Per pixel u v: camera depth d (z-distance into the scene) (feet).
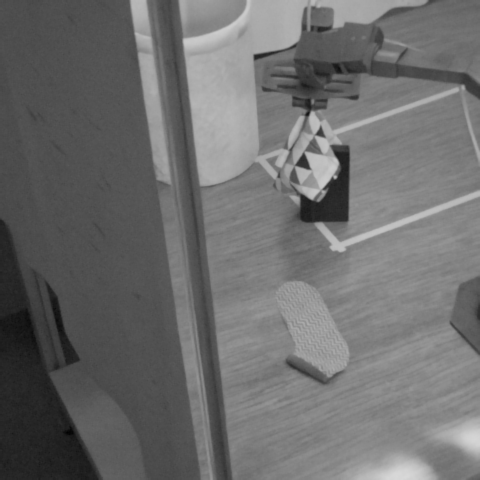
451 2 8.035
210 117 6.239
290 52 7.650
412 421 5.103
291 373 5.377
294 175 5.890
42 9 3.681
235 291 5.846
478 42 7.592
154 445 4.609
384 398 5.219
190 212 3.195
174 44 2.819
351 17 7.826
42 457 8.547
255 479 4.909
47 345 8.016
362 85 7.276
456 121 6.897
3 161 5.590
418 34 7.723
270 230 6.209
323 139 5.803
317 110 5.741
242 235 6.191
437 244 6.028
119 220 3.724
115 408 7.875
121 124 3.313
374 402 5.204
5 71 4.884
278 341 5.547
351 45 4.989
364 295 5.760
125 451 7.573
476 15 7.871
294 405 5.221
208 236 6.203
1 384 9.159
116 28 2.991
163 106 2.964
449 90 7.164
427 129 6.852
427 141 6.756
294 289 5.818
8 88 4.969
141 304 3.955
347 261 5.970
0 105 5.185
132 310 4.044
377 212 6.269
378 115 7.000
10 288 8.219
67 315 5.429
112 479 7.399
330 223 6.222
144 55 6.019
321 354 5.448
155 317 3.862
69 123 3.984
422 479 4.852
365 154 6.695
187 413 3.730
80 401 7.947
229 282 5.903
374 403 5.199
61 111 3.993
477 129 6.818
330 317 5.644
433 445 4.990
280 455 5.002
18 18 3.971
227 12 6.500
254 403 5.247
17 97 4.658
